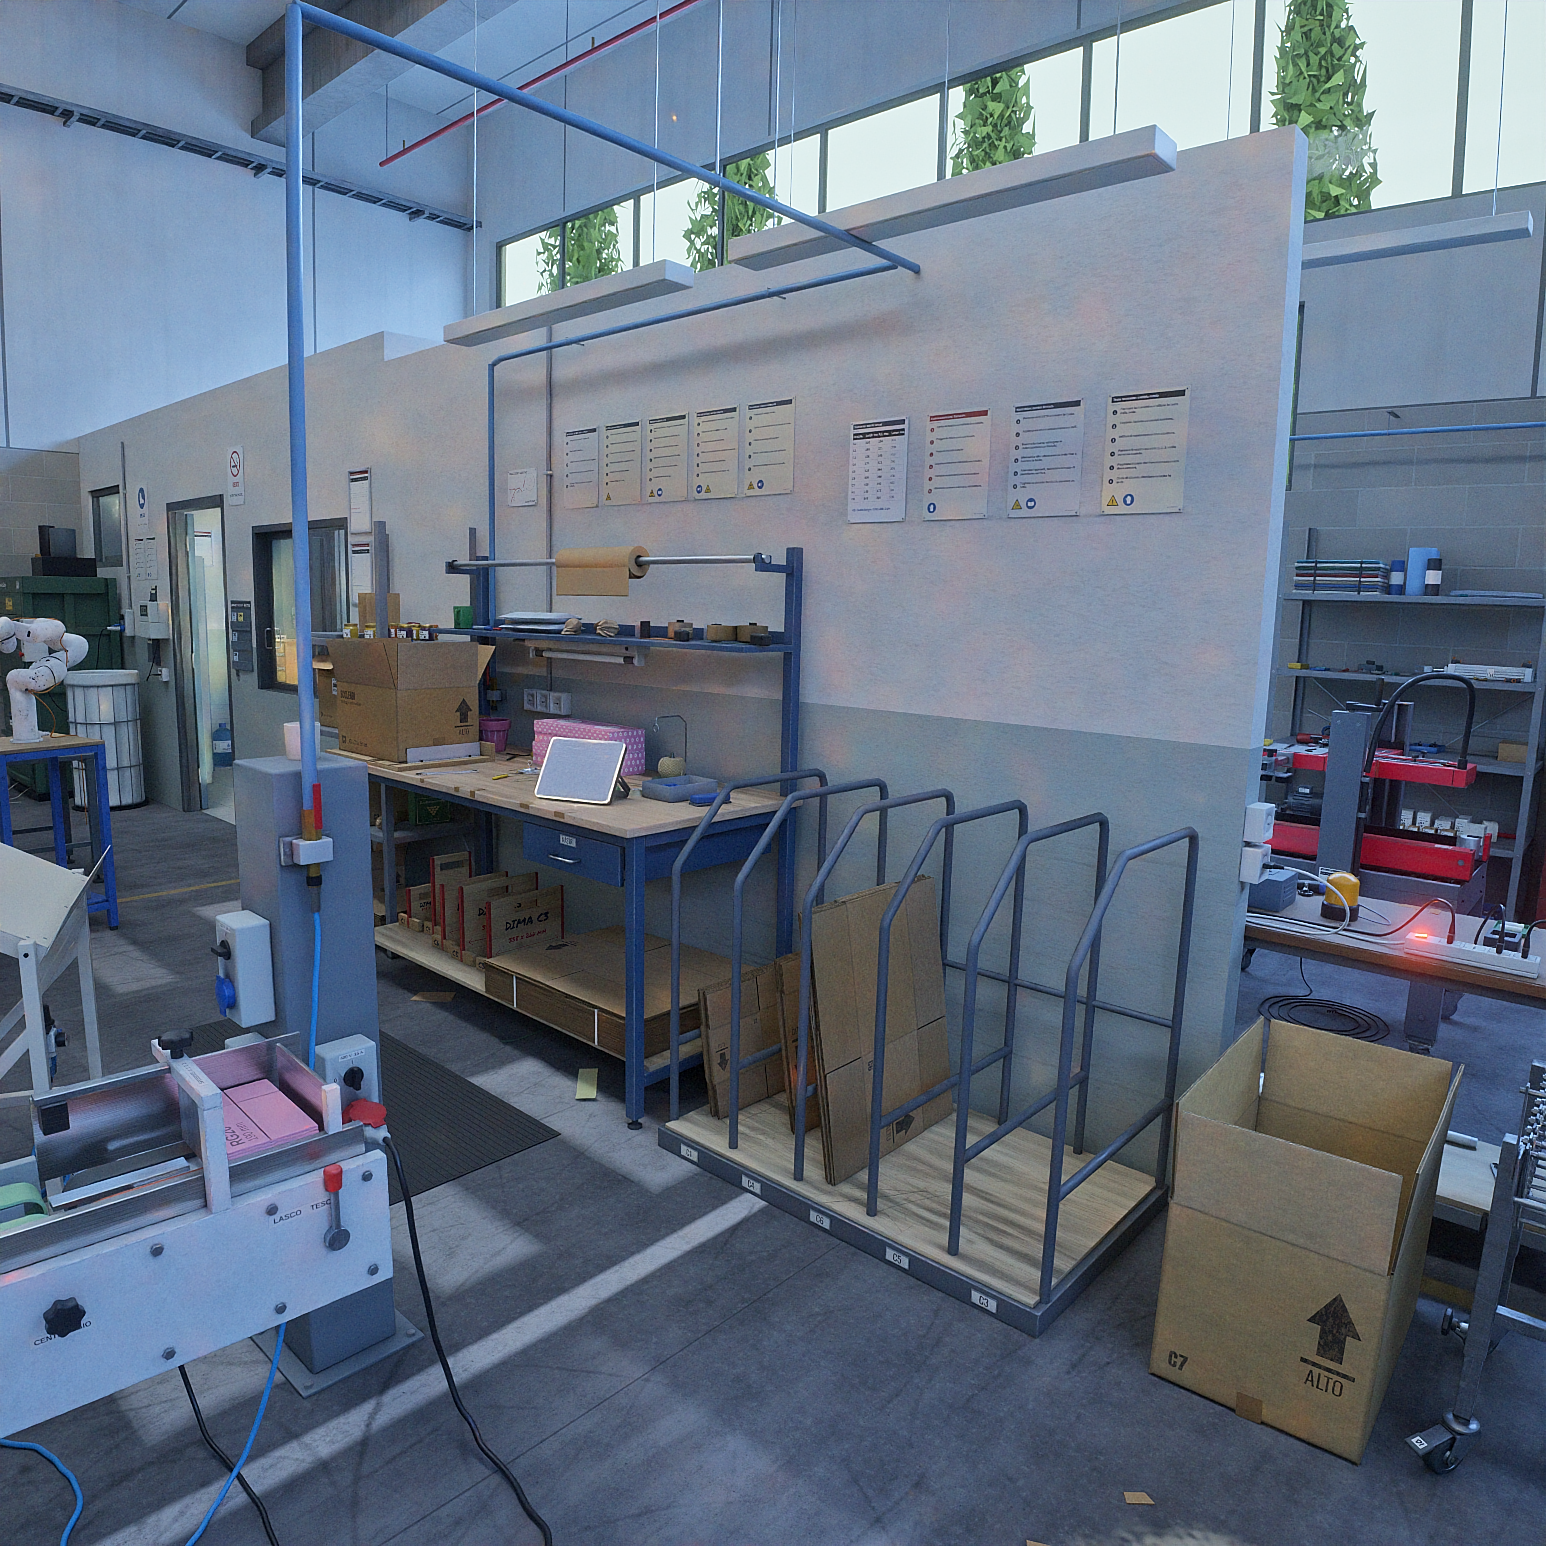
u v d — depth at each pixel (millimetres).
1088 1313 2261
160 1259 1240
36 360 7841
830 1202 2557
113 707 7120
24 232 7652
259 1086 1520
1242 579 2436
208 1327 1291
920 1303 2290
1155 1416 1955
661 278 3128
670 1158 2884
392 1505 1709
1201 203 2401
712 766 3675
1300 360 5581
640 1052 3009
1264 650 2459
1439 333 5066
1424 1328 2198
